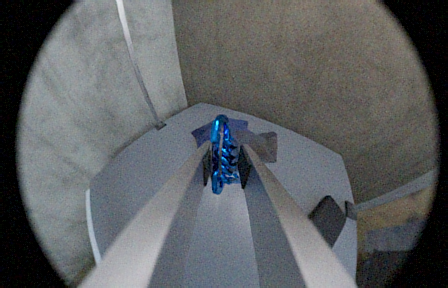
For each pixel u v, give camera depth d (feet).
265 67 1.193
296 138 1.335
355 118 0.735
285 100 1.372
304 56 0.768
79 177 0.737
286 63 0.978
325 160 1.015
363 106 0.572
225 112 1.839
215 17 0.853
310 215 0.555
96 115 0.911
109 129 1.258
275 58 1.013
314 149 1.169
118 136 1.505
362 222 1.175
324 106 1.008
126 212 0.533
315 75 0.842
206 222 0.606
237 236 0.538
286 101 1.372
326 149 1.175
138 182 0.772
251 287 0.265
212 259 0.415
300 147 1.193
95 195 0.522
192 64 1.836
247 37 0.964
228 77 1.669
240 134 1.191
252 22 0.752
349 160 1.074
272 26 0.688
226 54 1.336
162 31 1.097
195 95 2.544
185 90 2.630
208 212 0.663
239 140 1.136
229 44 1.170
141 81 0.872
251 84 1.532
